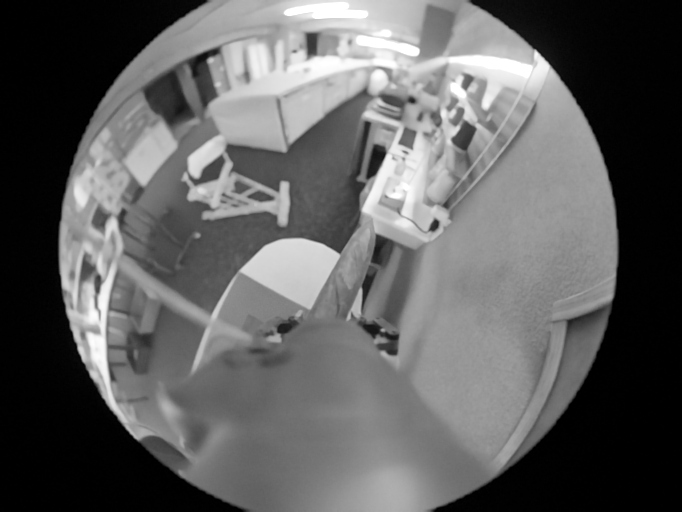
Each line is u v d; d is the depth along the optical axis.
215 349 0.365
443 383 0.191
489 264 0.227
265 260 0.482
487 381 0.114
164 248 1.363
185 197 1.646
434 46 0.714
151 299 0.977
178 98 2.938
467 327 0.219
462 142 0.357
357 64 2.199
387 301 0.788
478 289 0.234
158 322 1.037
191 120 2.781
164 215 1.534
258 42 1.944
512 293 0.150
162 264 1.289
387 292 0.864
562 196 0.072
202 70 1.626
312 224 1.551
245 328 0.400
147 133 1.183
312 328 0.095
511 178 0.197
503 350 0.120
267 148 1.897
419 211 0.626
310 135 2.107
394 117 1.008
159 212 1.551
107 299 0.372
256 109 1.334
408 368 0.323
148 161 1.527
